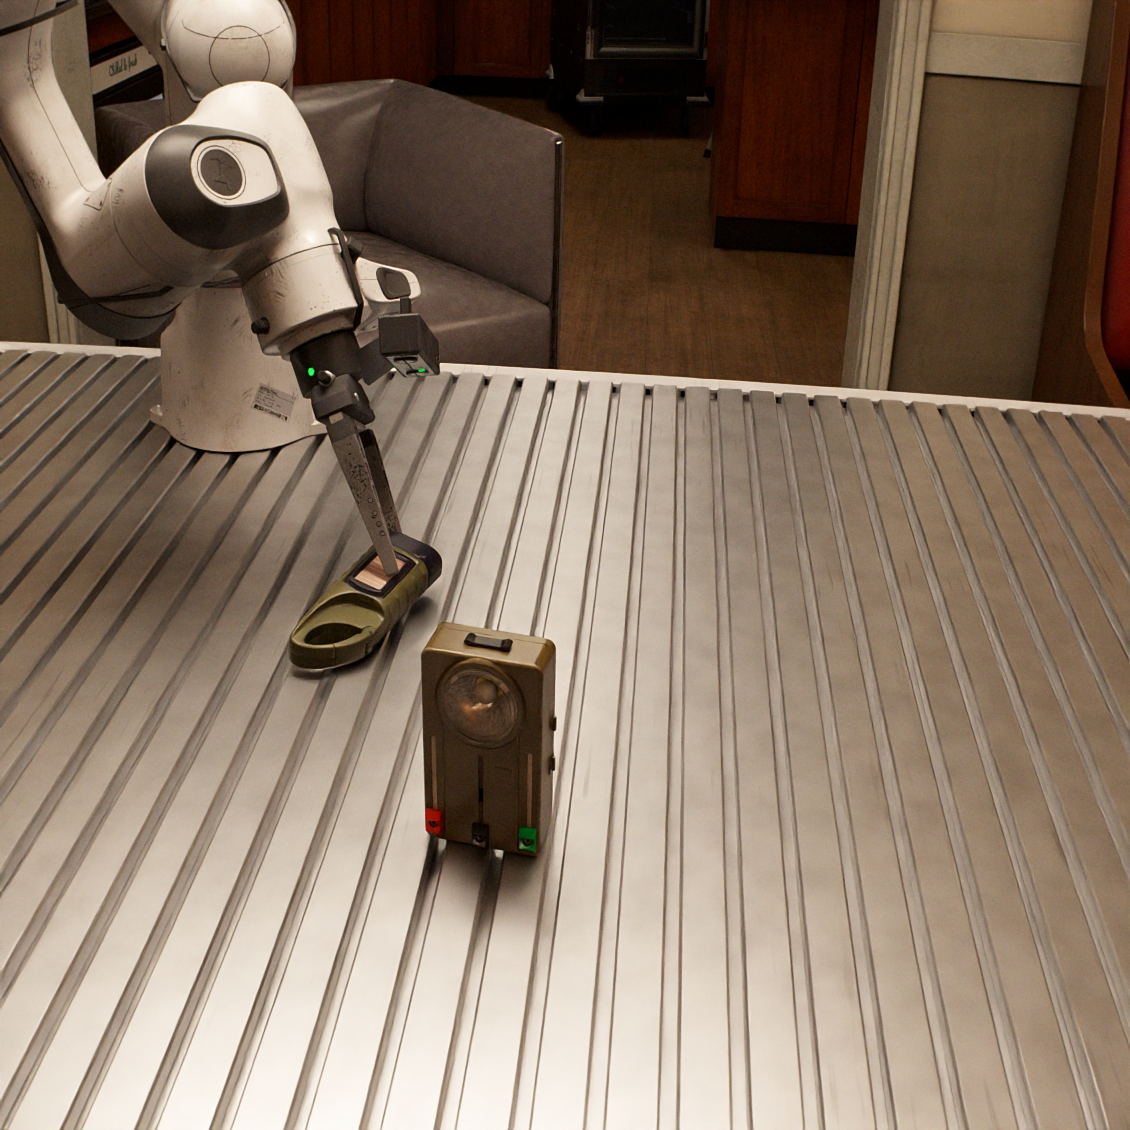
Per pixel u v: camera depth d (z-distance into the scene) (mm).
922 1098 638
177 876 757
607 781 848
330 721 893
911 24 2131
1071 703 941
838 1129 622
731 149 4499
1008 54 2147
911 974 710
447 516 1157
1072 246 2178
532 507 1178
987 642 1008
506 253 2573
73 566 1075
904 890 770
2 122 945
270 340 989
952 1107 649
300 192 984
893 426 1367
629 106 6950
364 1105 626
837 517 1211
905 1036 673
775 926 740
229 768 846
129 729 876
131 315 981
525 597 1043
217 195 911
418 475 1229
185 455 1248
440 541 1118
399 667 952
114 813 802
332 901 745
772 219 4598
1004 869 785
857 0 4273
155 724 900
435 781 779
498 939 725
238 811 809
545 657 741
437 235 2655
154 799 815
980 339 2356
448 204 2612
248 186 930
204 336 1226
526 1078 659
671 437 1321
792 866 803
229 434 1251
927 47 2152
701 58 6083
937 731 907
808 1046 682
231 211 916
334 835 794
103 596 1022
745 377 3572
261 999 688
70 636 971
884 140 2220
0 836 778
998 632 1023
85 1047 646
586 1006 685
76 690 930
